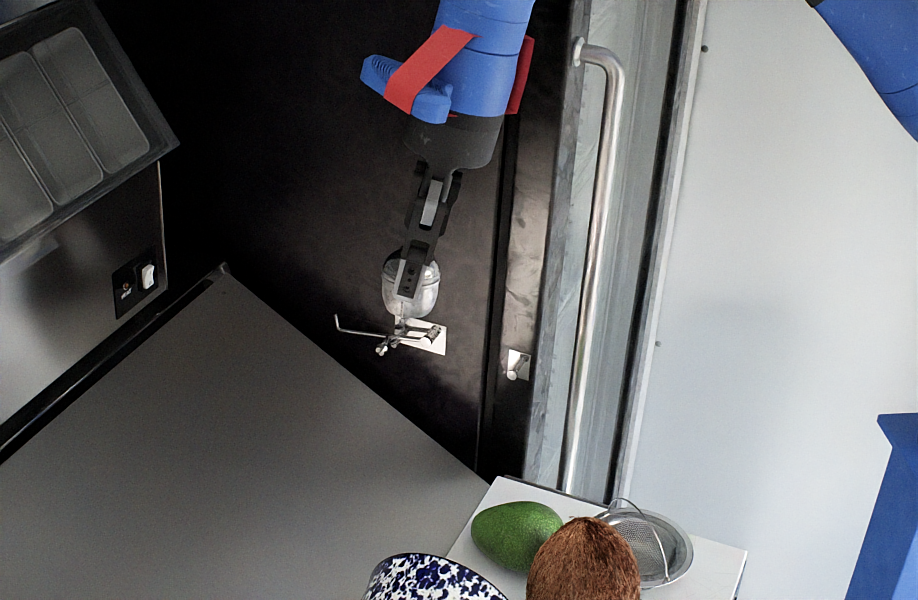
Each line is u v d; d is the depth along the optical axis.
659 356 2.106
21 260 1.032
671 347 2.089
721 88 1.846
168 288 1.291
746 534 2.205
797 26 1.757
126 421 1.141
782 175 1.871
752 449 2.118
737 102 1.846
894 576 1.417
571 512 1.293
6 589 0.969
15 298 1.036
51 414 1.362
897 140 1.774
